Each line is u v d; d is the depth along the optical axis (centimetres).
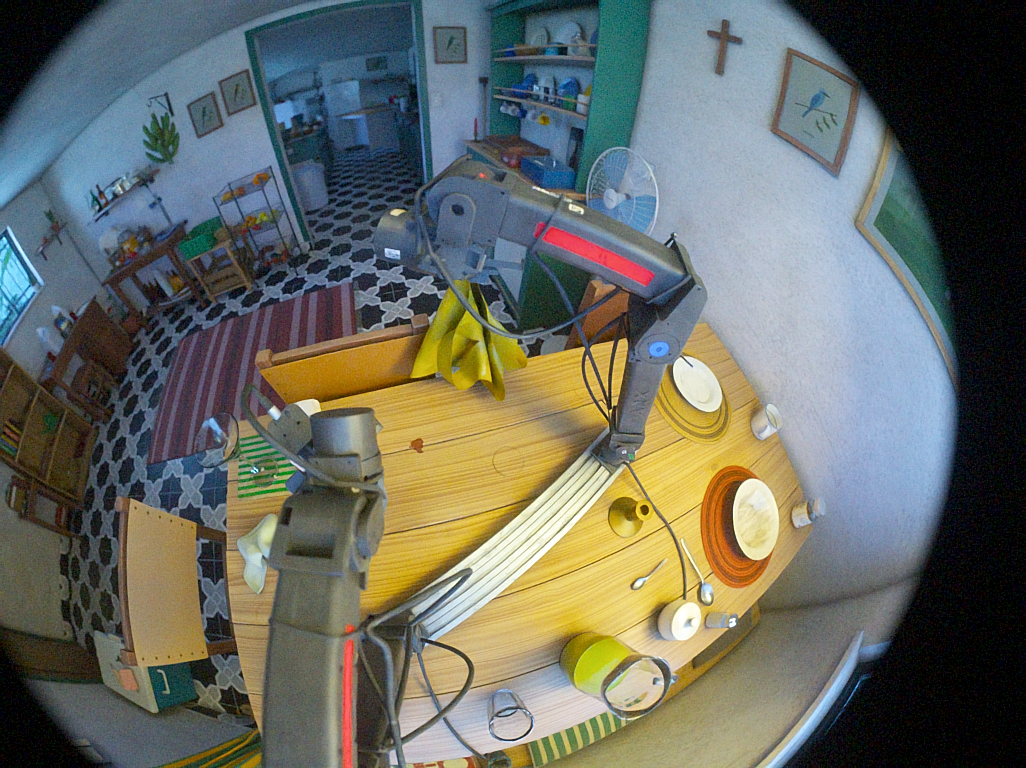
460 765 38.4
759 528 42.9
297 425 30.0
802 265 39.4
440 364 61.4
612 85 65.9
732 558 41.9
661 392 67.9
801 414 48.6
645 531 50.1
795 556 43.5
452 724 31.8
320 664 11.8
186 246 170.8
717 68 29.5
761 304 59.1
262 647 39.1
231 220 200.7
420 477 60.2
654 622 38.9
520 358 65.0
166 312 228.7
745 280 63.0
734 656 40.2
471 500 57.2
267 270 242.8
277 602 14.5
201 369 178.9
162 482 131.3
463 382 66.1
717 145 50.6
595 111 76.7
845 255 23.0
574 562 48.7
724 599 37.2
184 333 205.1
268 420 68.6
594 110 76.3
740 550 42.4
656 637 36.9
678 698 39.4
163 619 37.4
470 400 69.8
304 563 16.4
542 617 43.5
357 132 449.7
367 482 25.5
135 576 35.9
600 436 59.9
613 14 38.1
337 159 467.4
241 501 57.0
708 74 34.9
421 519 55.4
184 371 179.3
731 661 39.0
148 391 171.6
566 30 73.0
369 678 19.6
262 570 47.9
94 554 94.2
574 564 48.5
